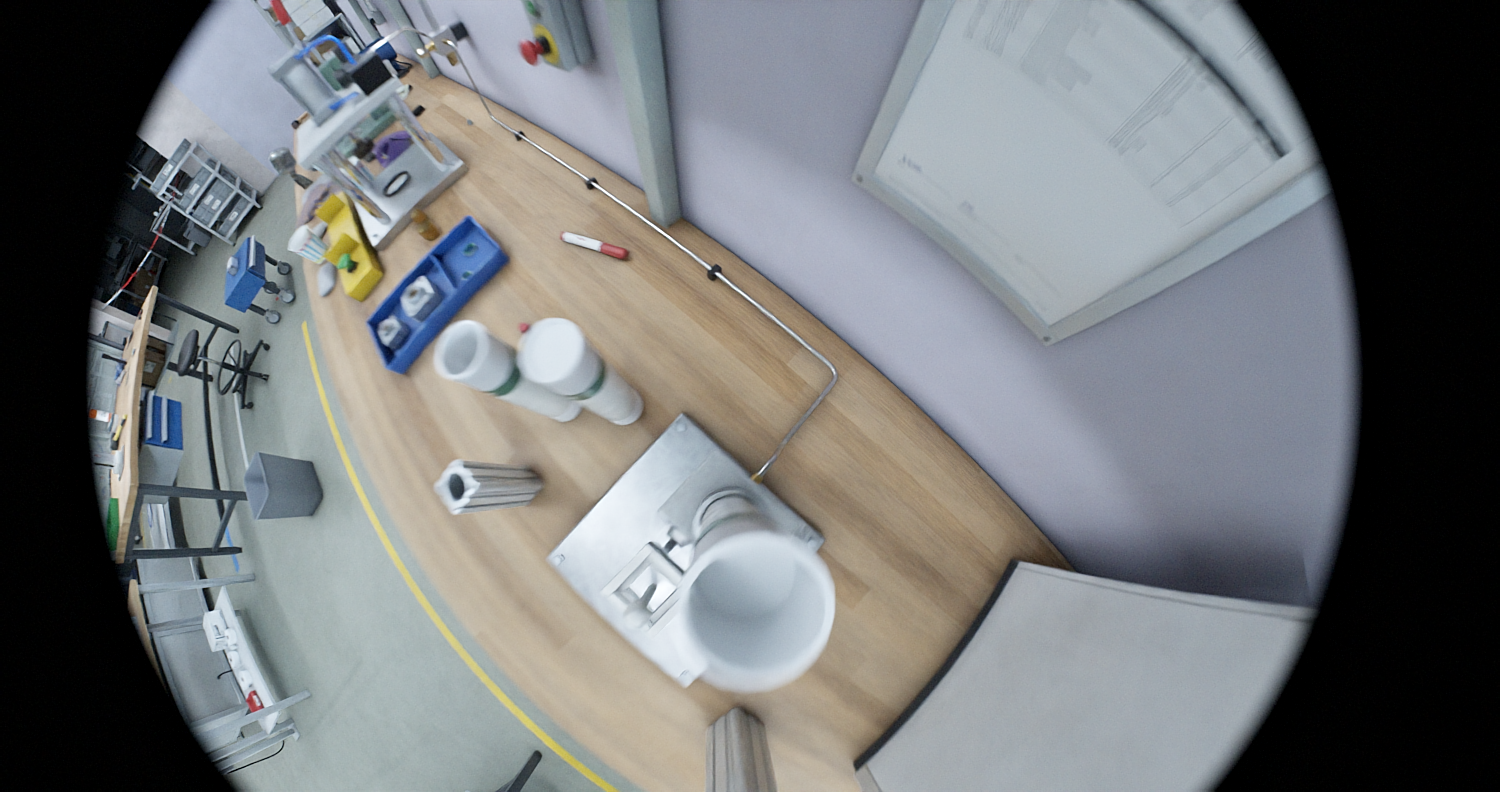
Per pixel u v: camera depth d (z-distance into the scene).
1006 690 0.256
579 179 0.592
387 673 0.943
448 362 0.254
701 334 0.505
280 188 1.919
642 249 0.545
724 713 0.358
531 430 0.460
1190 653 0.102
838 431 0.471
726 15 0.213
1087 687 0.175
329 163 0.350
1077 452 0.284
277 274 1.563
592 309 0.513
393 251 0.549
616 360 0.491
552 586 0.401
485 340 0.249
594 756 0.939
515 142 0.633
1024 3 0.085
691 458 0.438
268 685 0.720
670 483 0.428
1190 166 0.073
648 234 0.553
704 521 0.204
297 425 1.252
